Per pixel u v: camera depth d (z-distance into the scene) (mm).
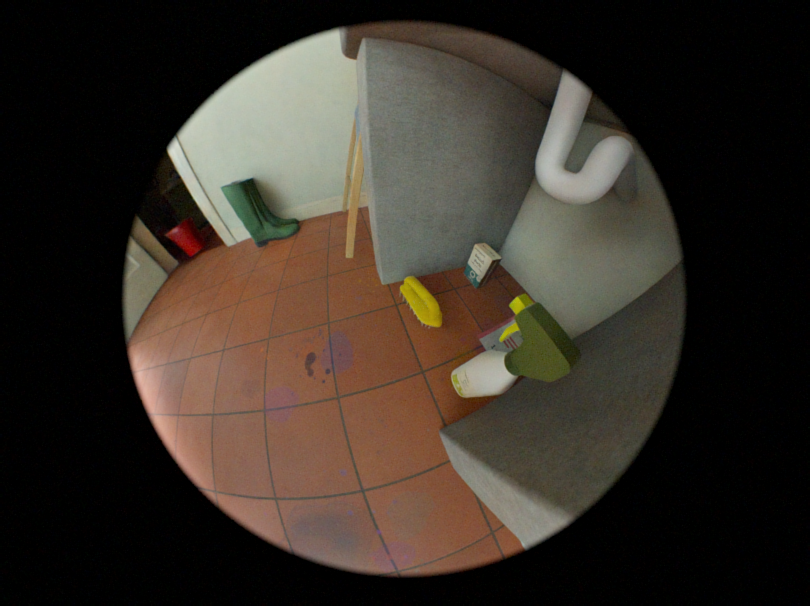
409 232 354
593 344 172
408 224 336
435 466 198
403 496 161
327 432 229
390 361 334
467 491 162
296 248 620
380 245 357
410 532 113
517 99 137
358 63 91
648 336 61
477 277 457
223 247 702
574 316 321
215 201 485
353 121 491
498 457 87
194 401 189
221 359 283
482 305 439
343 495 154
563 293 346
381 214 295
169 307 365
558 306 369
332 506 136
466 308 431
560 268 339
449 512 137
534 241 399
